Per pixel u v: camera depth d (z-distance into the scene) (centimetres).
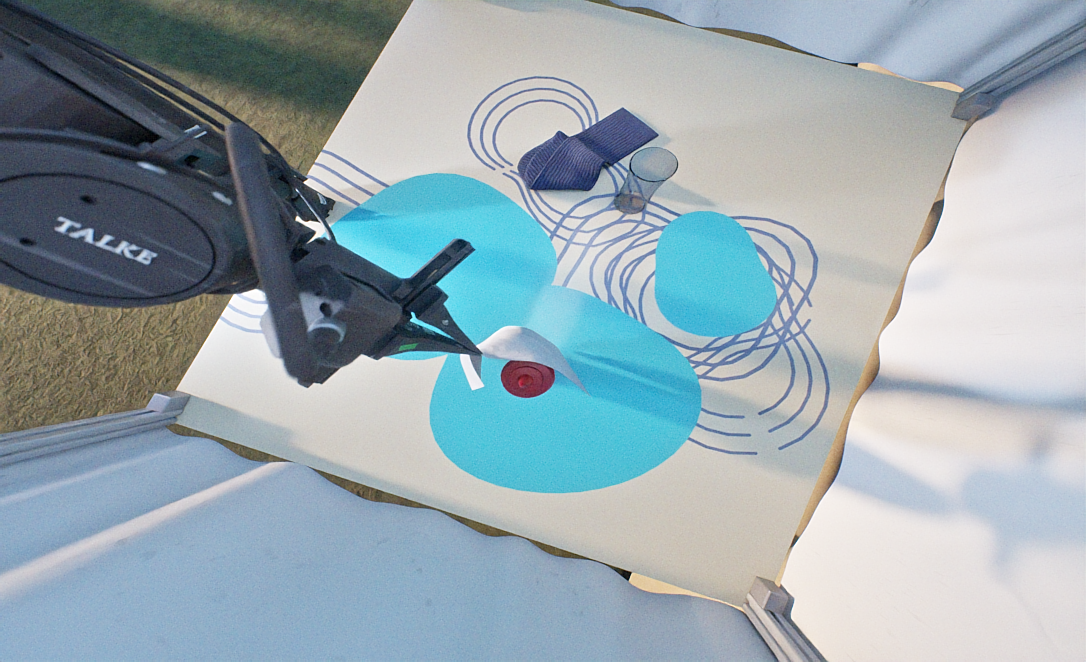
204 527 30.8
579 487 43.3
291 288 7.3
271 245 7.1
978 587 27.4
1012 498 27.7
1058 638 23.0
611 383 44.7
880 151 47.4
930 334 39.0
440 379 45.1
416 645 26.4
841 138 47.7
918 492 34.2
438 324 22.0
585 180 46.8
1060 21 38.4
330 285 12.5
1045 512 25.9
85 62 22.6
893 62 47.6
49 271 9.1
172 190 9.3
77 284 9.4
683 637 35.7
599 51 49.8
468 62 50.0
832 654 33.6
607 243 46.7
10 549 25.2
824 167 47.3
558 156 46.9
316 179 48.4
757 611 39.3
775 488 42.9
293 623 25.4
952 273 40.2
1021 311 32.9
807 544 41.0
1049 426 27.8
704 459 43.4
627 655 30.6
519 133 48.6
